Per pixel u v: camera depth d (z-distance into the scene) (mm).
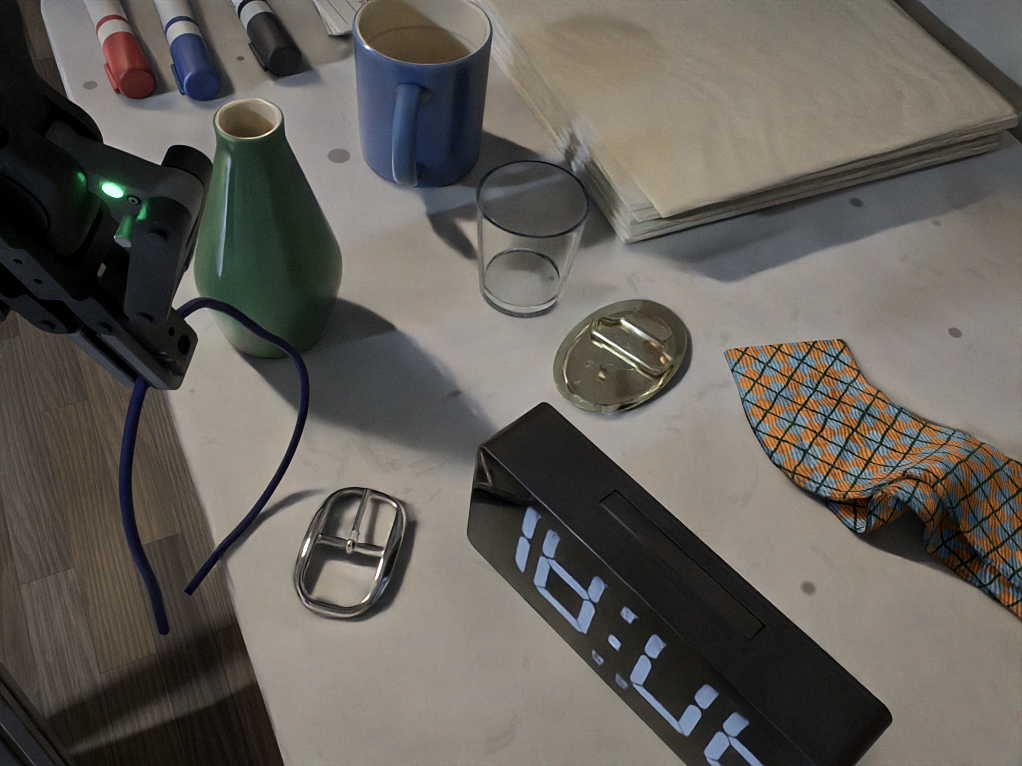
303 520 507
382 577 484
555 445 442
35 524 1306
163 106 690
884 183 706
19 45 238
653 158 644
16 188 253
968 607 509
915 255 664
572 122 661
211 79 686
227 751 1155
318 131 688
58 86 1839
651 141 655
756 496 538
